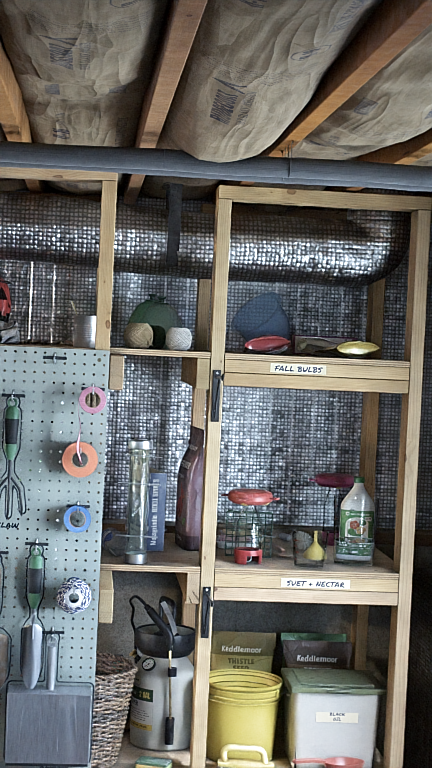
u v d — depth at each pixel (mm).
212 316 4043
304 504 4934
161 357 4870
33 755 3663
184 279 4869
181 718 4329
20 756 3661
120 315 4852
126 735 4475
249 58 2253
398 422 4951
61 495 3694
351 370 4069
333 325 4923
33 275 4825
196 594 4054
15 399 3643
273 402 4912
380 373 4077
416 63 2338
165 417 4880
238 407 4903
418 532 4921
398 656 4109
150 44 2304
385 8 2041
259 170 3109
